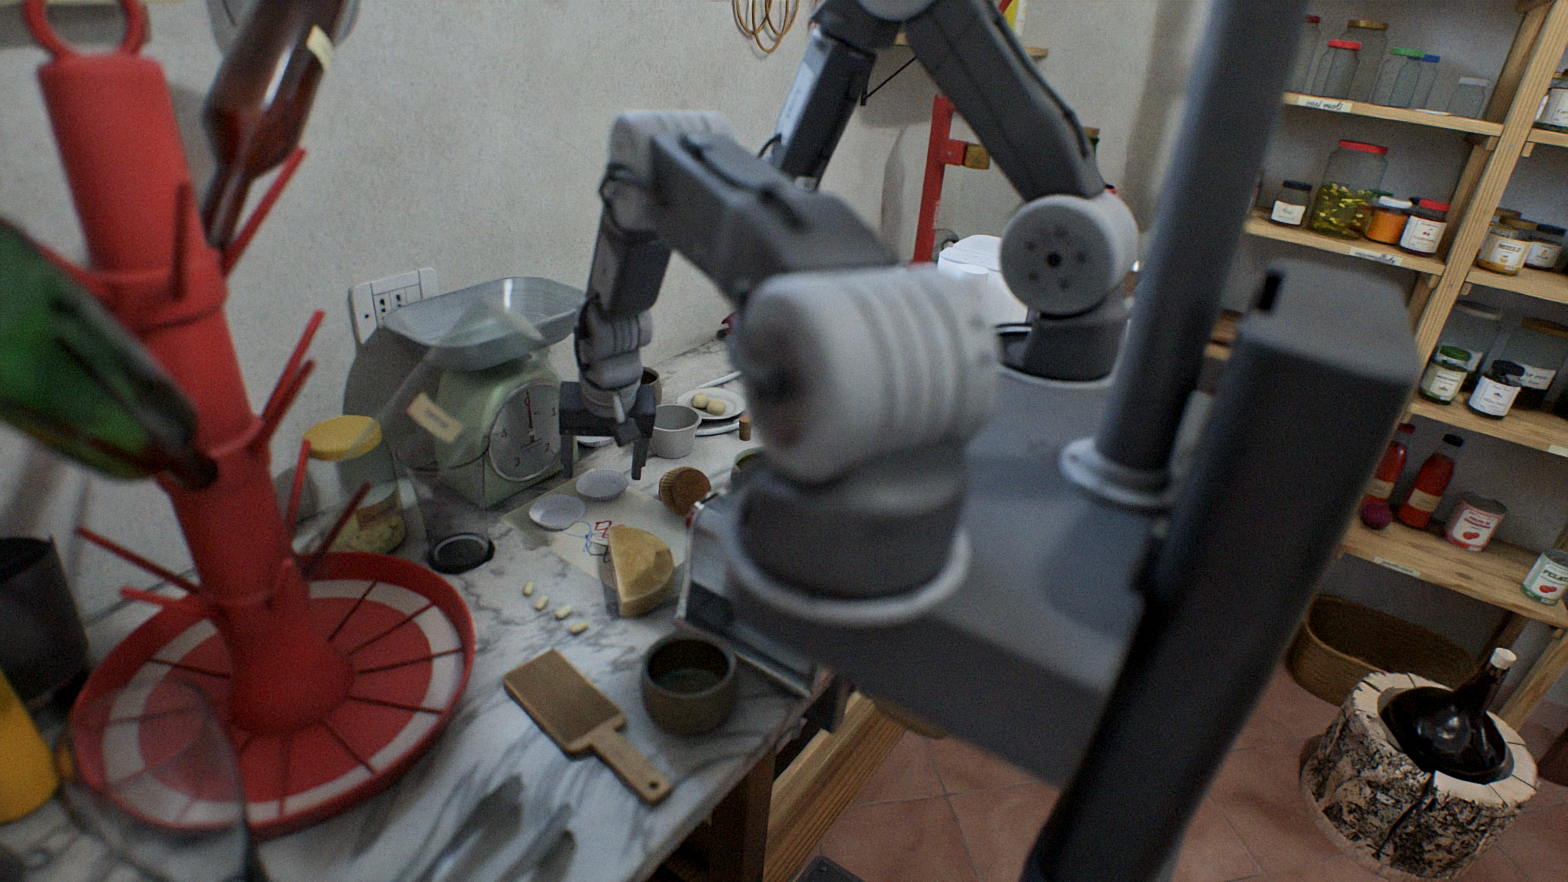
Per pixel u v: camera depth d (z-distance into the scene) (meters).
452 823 0.608
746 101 1.406
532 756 0.674
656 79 1.210
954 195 2.325
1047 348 0.666
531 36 1.001
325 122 0.826
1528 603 1.570
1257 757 1.767
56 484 0.719
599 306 0.774
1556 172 1.503
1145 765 0.478
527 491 1.047
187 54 0.694
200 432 0.541
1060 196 0.633
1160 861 0.509
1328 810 1.579
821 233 0.418
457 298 1.010
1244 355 0.372
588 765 0.670
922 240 1.828
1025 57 0.624
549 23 1.016
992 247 1.312
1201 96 0.408
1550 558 1.541
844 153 1.740
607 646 0.802
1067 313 0.657
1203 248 0.433
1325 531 0.370
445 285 1.028
